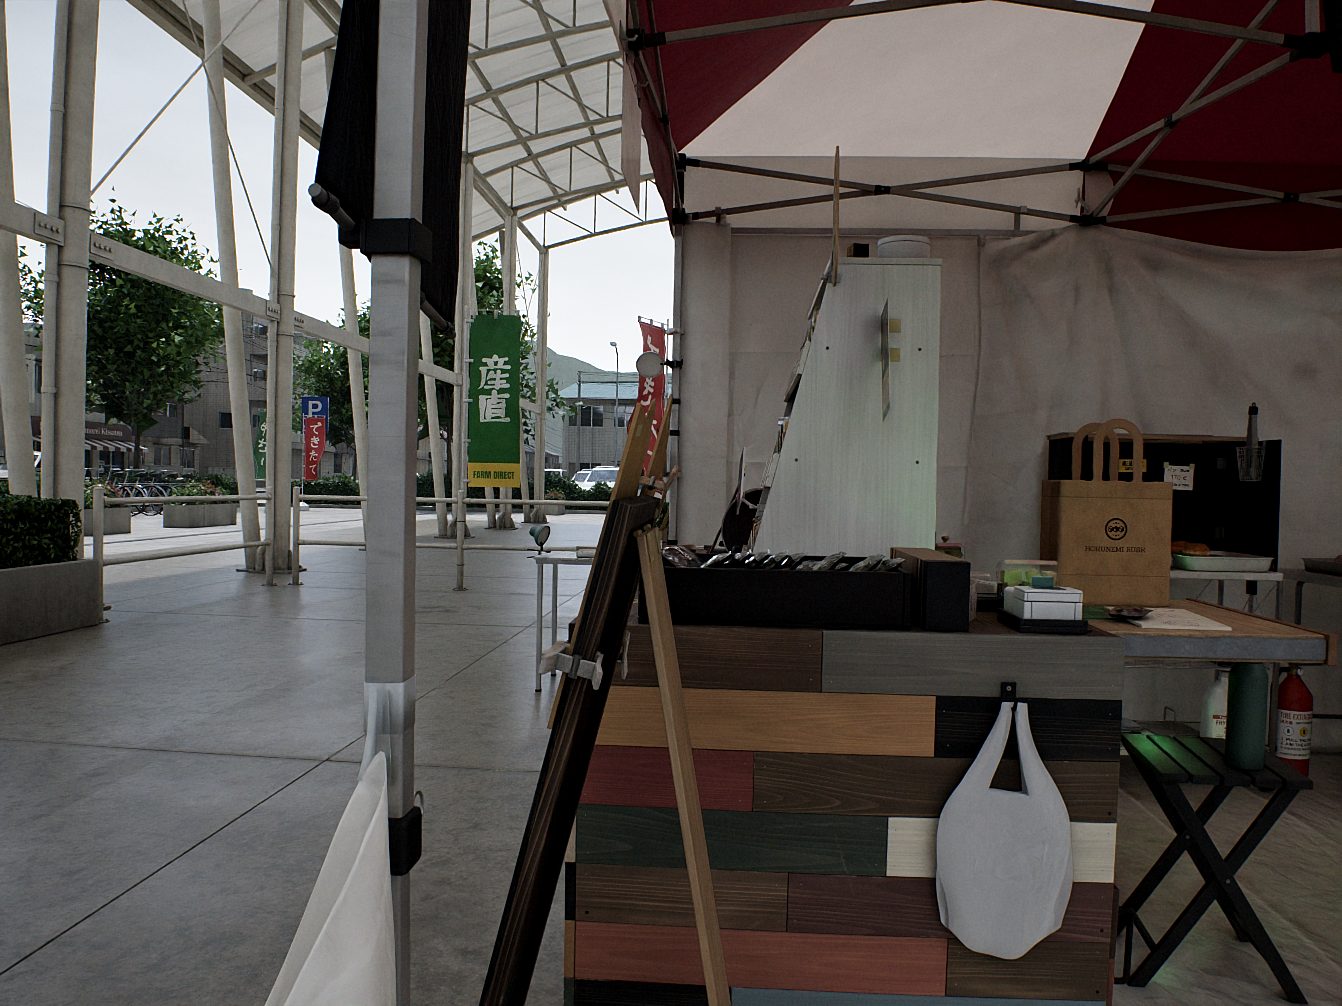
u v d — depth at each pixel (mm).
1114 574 1918
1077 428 3617
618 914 1383
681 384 3729
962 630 1363
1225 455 3392
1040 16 3015
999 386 3670
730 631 1362
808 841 1360
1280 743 3129
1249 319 3602
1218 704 3088
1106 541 1918
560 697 854
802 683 1356
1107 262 3581
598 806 1382
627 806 1379
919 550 1588
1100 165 3560
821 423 1737
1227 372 3550
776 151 3667
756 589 1381
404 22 706
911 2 2155
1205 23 2091
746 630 1361
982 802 1305
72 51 6314
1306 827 2705
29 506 5497
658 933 1379
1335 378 3564
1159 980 1849
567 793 1203
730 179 3736
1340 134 3376
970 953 1346
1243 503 3258
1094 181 3595
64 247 6343
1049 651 1330
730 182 3740
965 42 3126
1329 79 3147
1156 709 3541
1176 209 3557
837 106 3429
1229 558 3017
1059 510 1927
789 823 1361
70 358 6386
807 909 1362
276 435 9504
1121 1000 1777
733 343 3783
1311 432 3570
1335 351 3574
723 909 1372
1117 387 3583
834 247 1610
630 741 1376
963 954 1347
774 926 1367
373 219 704
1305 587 3542
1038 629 1360
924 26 3094
